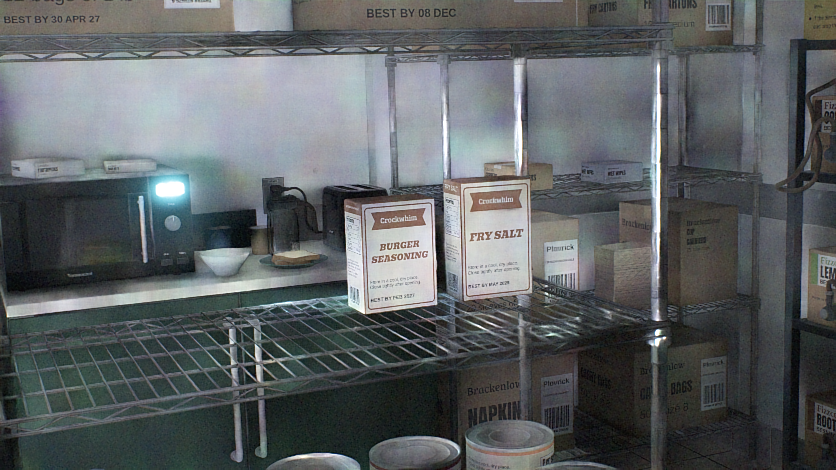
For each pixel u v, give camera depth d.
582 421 4.097
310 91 3.515
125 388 2.827
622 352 3.686
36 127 3.191
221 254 3.064
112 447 2.833
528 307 1.771
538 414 3.511
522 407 2.034
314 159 3.549
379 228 1.716
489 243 1.801
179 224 2.918
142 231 2.860
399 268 1.739
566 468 1.753
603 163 3.590
